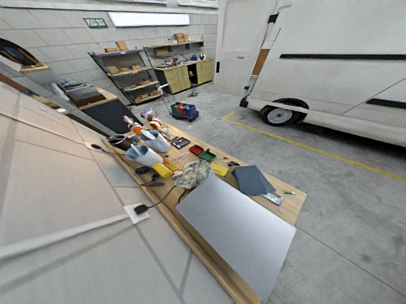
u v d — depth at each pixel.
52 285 0.118
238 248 0.298
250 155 1.651
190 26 3.003
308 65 1.172
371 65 0.946
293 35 1.089
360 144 1.660
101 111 1.573
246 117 2.399
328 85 1.197
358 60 0.966
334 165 1.442
